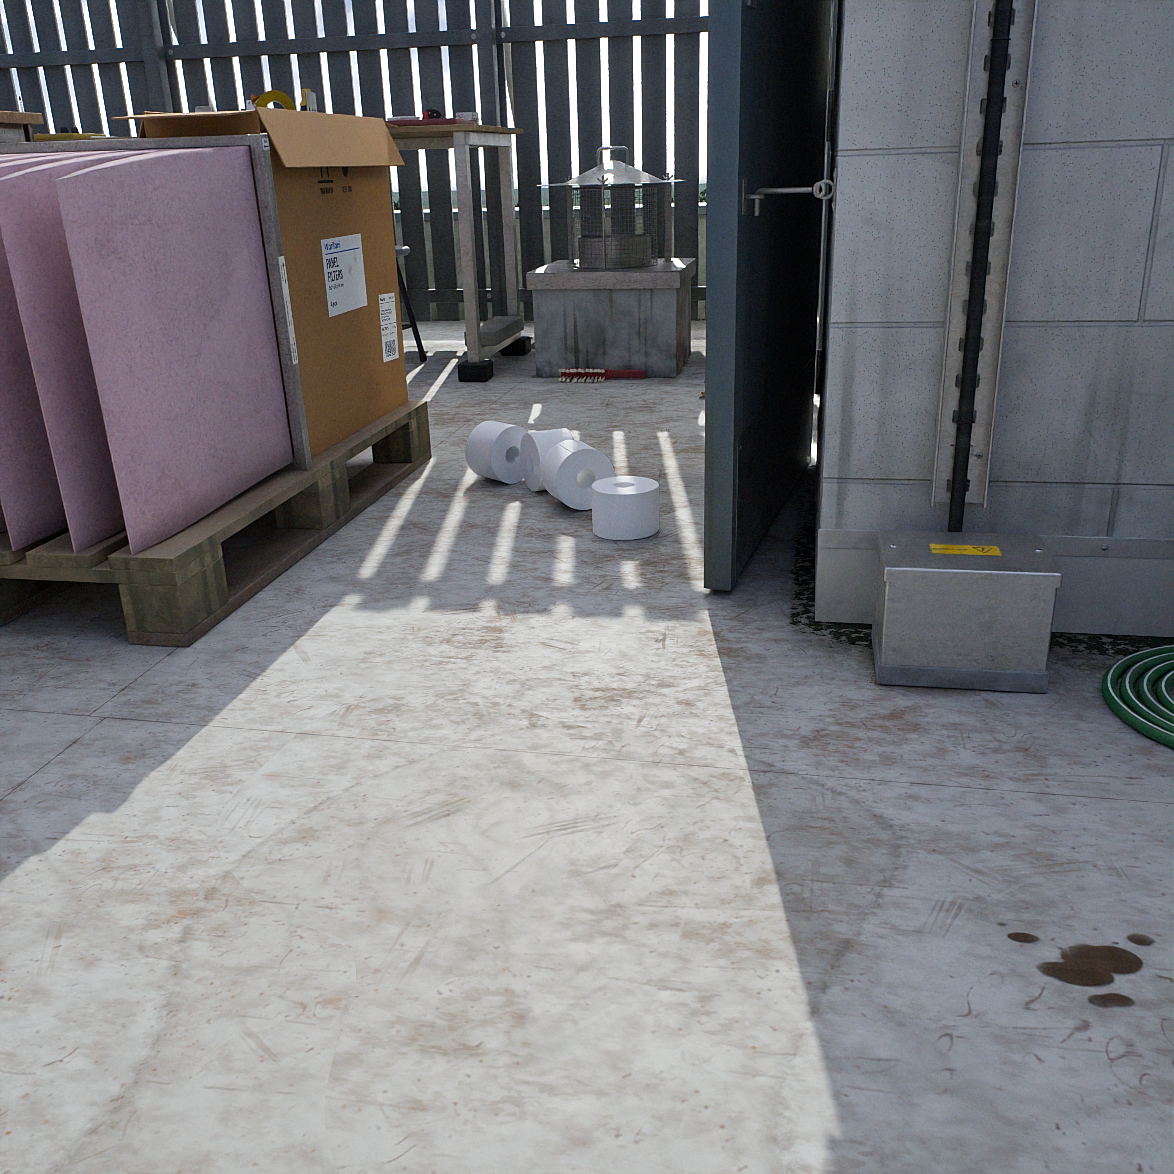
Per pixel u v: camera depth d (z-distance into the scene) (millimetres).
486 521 2277
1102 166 1442
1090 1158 798
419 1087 877
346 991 982
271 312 2015
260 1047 923
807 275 2291
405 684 1565
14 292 1670
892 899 1081
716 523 1801
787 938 1031
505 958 1017
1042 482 1596
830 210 2015
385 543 2162
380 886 1125
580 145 4179
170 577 1670
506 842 1191
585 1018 943
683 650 1646
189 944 1049
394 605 1852
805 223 2207
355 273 2390
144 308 1655
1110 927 1033
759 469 1971
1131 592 1625
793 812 1230
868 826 1200
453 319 4505
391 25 4157
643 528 2135
